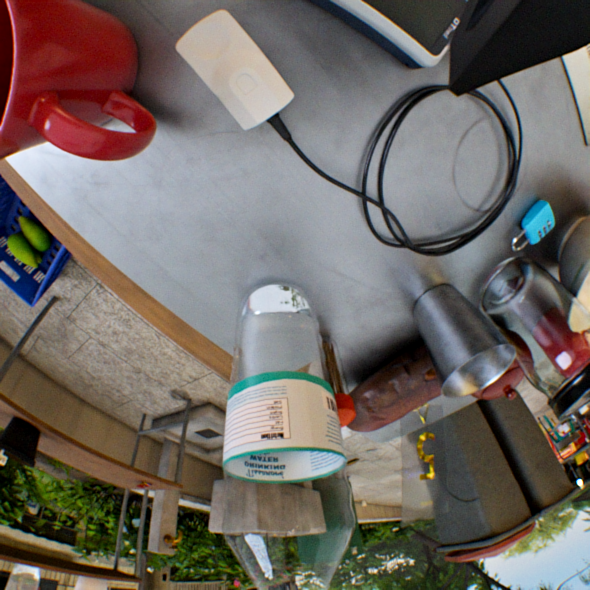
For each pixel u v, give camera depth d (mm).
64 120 64
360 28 107
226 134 147
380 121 147
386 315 250
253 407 126
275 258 204
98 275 446
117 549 720
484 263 221
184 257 197
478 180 172
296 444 108
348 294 230
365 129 151
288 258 205
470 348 168
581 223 178
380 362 296
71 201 158
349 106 142
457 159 163
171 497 1200
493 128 147
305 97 137
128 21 94
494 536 543
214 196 171
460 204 184
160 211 173
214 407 1283
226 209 177
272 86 113
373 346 276
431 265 218
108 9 86
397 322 257
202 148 151
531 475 688
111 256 189
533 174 167
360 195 160
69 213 163
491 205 185
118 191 160
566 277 191
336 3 90
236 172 163
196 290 216
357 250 205
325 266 211
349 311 243
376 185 174
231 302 226
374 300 237
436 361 195
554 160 158
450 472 893
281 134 129
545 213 176
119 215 170
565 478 614
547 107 130
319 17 107
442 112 143
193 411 1286
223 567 1140
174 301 221
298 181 170
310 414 123
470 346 169
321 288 224
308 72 128
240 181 166
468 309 197
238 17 104
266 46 117
